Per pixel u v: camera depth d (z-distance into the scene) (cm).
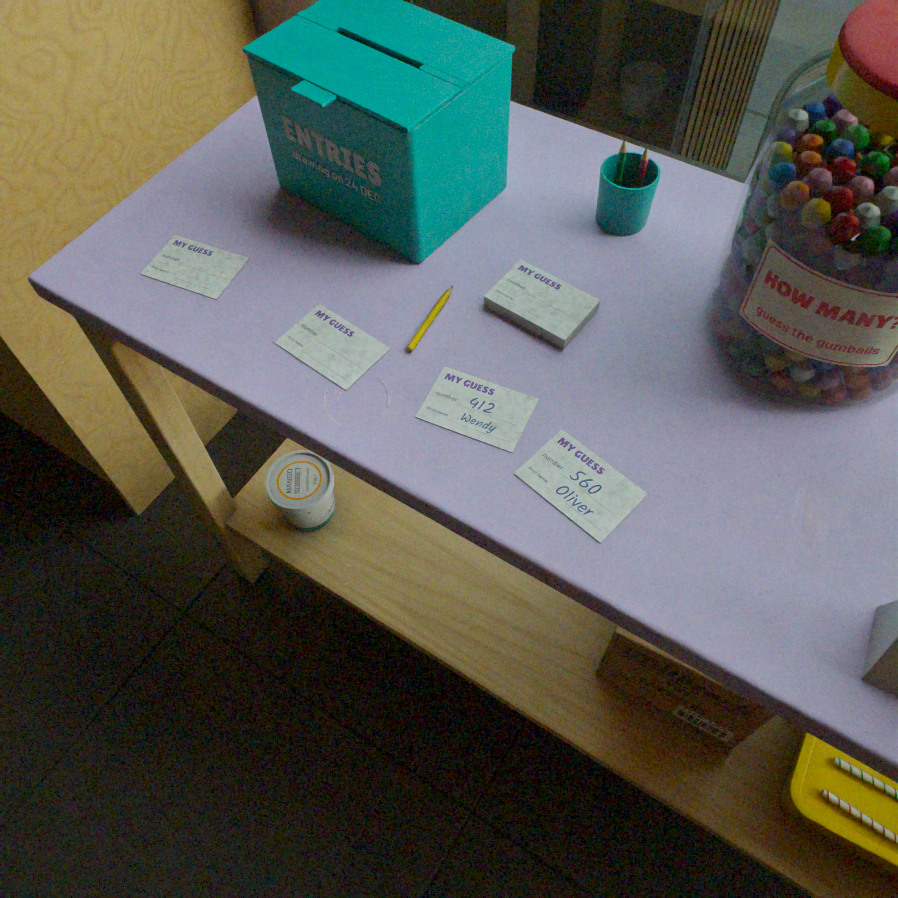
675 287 74.5
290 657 133.2
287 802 120.7
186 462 106.6
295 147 76.3
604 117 137.0
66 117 98.9
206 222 81.1
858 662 54.7
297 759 124.2
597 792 120.4
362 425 66.7
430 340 71.7
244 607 138.3
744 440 64.9
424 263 77.1
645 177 77.3
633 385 68.3
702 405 67.0
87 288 76.4
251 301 74.9
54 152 99.6
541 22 130.3
